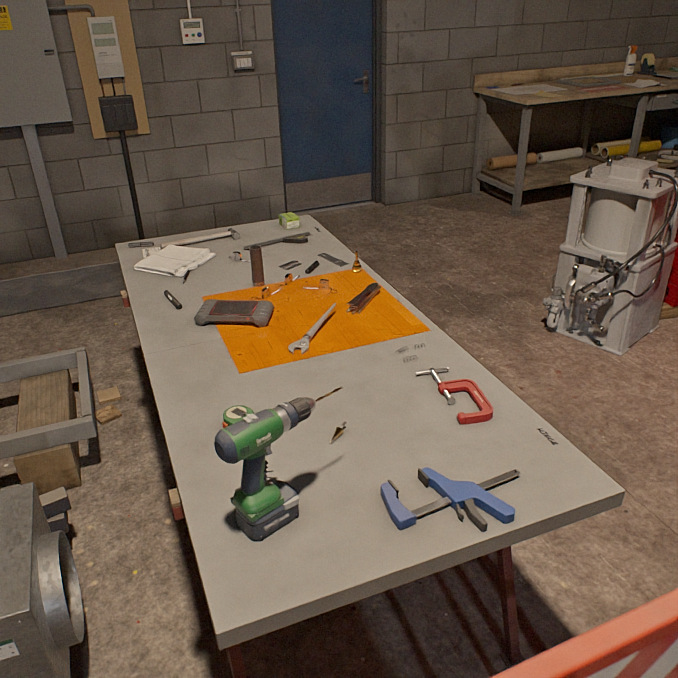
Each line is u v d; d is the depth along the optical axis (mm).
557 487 1337
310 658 1864
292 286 2245
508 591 1772
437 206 5470
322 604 1126
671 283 3551
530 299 3869
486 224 5045
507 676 777
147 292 2237
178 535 2293
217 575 1163
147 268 2386
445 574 2112
